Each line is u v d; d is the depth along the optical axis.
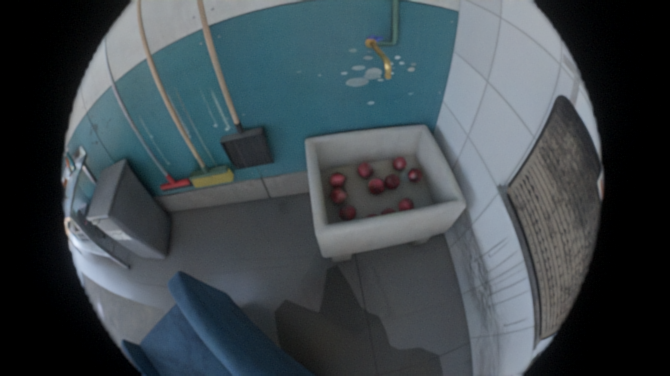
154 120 0.848
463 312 0.978
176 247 1.297
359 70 0.884
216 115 0.938
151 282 1.121
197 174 1.133
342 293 1.132
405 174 1.210
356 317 1.048
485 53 0.611
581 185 0.267
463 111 0.899
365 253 1.256
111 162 0.935
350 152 1.185
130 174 0.964
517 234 0.559
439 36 0.752
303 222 1.388
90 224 1.001
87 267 1.020
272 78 0.856
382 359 0.889
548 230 0.423
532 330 0.387
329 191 1.180
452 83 0.923
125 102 0.692
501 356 0.521
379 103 1.037
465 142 0.940
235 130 1.032
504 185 0.679
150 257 1.216
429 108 1.088
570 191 0.321
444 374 0.760
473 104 0.807
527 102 0.481
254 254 1.278
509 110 0.589
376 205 1.119
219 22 0.599
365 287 1.143
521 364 0.318
